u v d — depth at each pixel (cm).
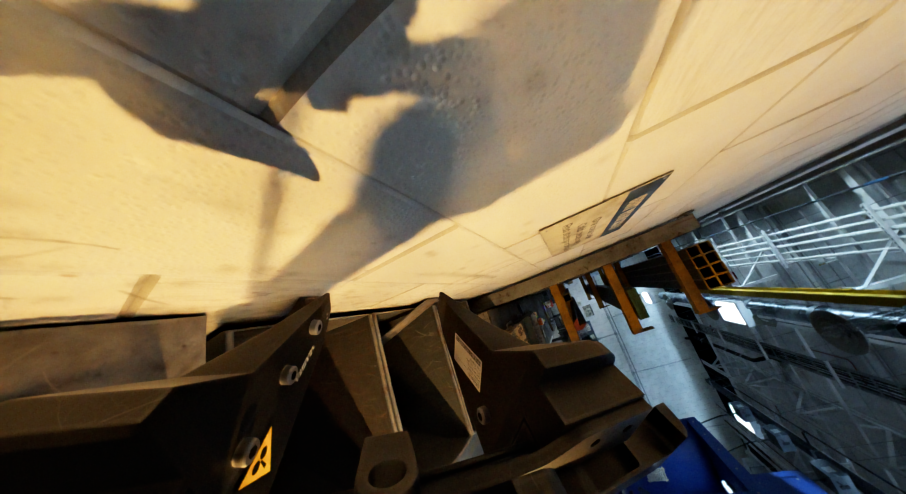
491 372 7.5
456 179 18.1
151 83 6.4
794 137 37.7
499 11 8.0
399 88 9.7
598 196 33.4
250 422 5.0
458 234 29.7
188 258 15.4
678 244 799.0
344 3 6.6
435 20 7.7
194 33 5.8
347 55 7.8
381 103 10.1
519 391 6.1
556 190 26.4
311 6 6.3
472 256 42.5
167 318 24.1
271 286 25.6
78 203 8.8
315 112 9.4
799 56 15.6
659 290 952.1
